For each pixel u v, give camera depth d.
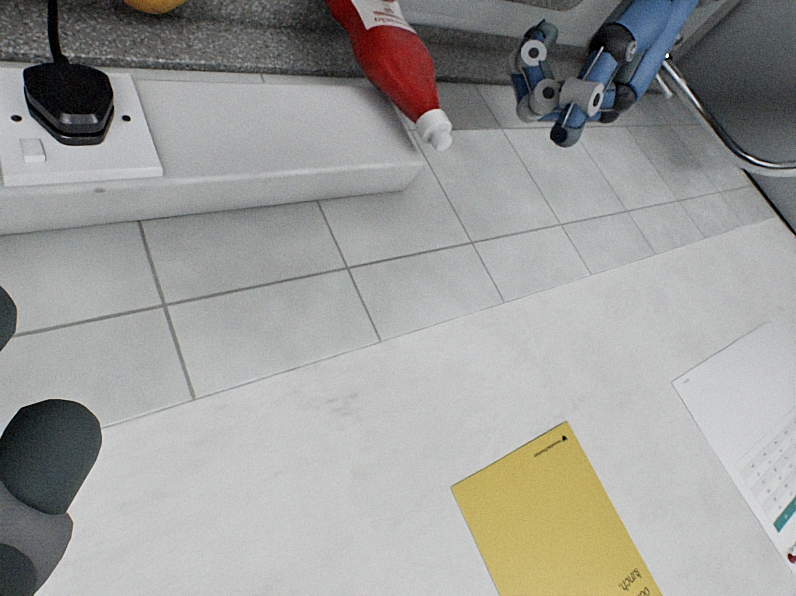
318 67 0.551
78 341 0.324
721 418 0.590
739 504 0.534
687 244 0.752
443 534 0.376
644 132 0.871
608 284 0.621
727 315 0.712
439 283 0.488
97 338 0.330
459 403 0.440
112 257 0.360
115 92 0.364
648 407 0.545
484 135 0.646
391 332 0.436
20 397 0.296
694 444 0.549
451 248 0.519
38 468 0.124
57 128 0.316
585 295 0.590
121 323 0.341
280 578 0.316
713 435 0.568
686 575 0.458
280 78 0.529
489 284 0.518
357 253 0.461
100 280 0.349
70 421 0.134
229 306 0.382
